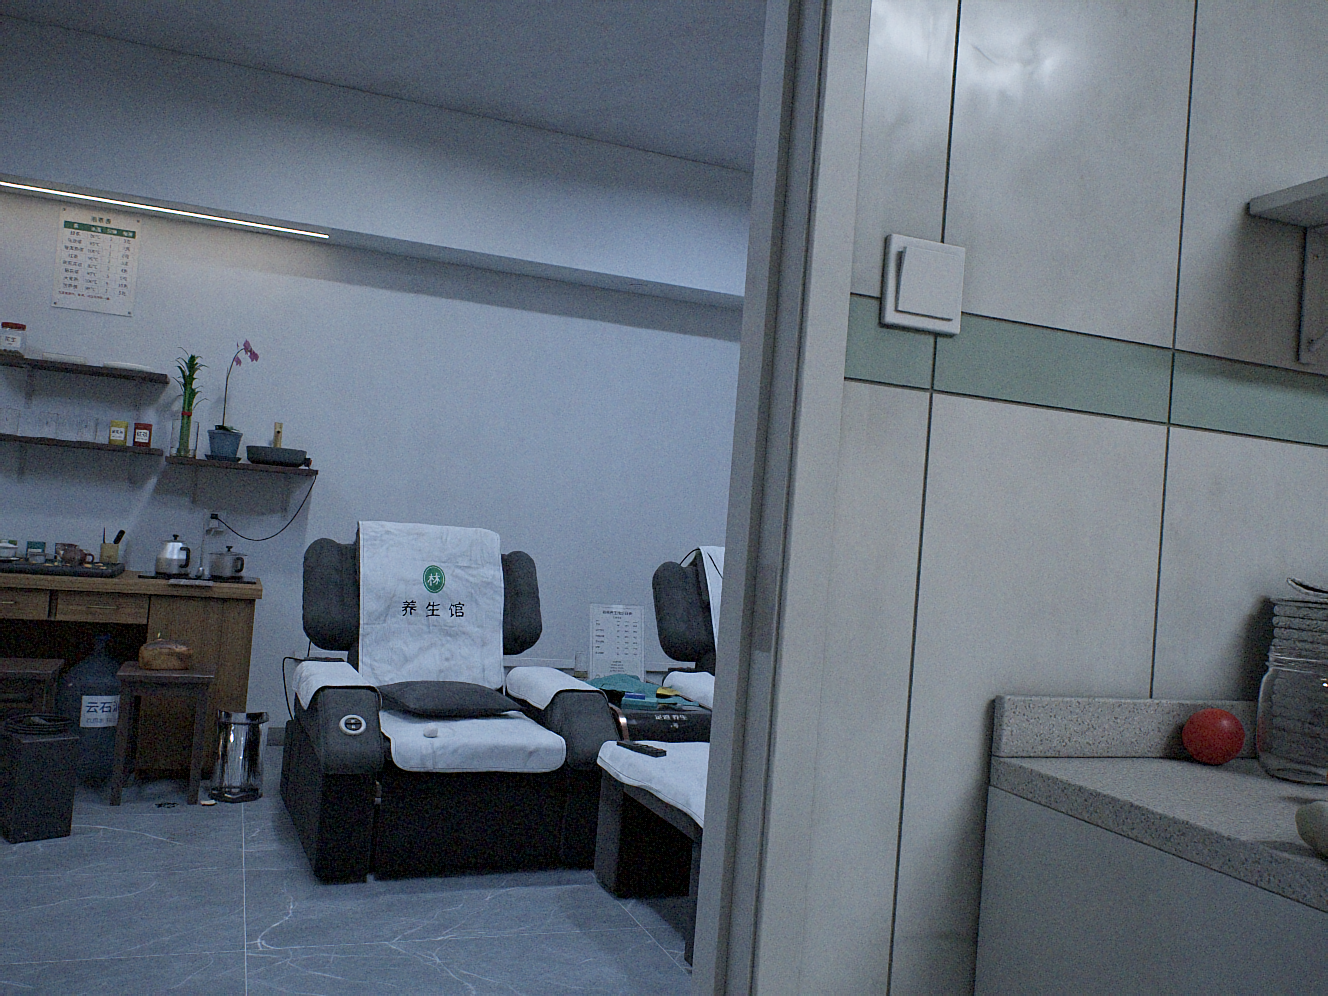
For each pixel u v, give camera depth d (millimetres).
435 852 3149
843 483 1032
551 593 5170
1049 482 1117
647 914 3008
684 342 5410
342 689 3197
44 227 4421
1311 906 759
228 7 3901
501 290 5085
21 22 4133
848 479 1033
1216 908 829
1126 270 1152
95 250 4482
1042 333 1114
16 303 4386
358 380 4857
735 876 1038
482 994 2418
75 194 4310
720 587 4344
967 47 1081
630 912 3013
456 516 5011
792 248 1038
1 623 4307
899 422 1053
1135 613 1157
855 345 1036
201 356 4629
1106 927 927
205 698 3741
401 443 4923
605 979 2551
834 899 1028
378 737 3093
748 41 3844
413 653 3787
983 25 1088
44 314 4421
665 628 4254
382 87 4524
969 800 1082
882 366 1047
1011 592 1100
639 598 5327
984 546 1088
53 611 3892
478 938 2740
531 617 4030
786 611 1004
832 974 1027
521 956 2647
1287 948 772
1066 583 1124
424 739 3146
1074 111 1128
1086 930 948
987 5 1090
